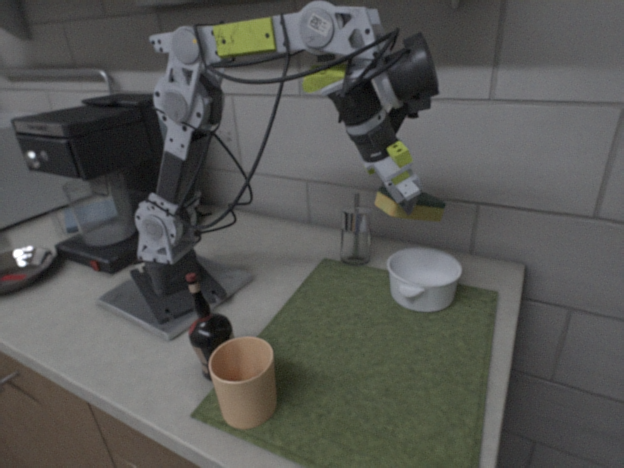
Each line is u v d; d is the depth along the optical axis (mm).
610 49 630
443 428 495
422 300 680
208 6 941
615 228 726
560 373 893
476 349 612
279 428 507
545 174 745
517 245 823
